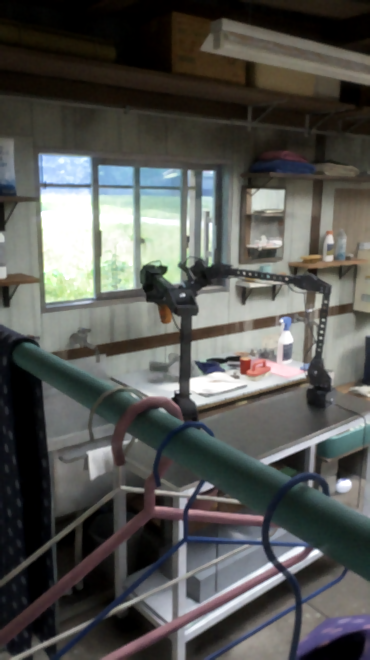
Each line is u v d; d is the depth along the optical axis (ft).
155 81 7.851
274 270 11.021
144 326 9.398
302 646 1.424
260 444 6.989
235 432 7.333
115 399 1.457
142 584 7.165
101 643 7.161
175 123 9.007
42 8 7.815
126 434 7.413
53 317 8.371
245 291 10.621
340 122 11.328
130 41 8.644
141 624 7.486
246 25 6.315
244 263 10.503
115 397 1.463
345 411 8.101
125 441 7.174
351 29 10.099
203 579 6.784
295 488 1.011
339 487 10.781
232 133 9.742
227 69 8.266
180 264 8.346
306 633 7.372
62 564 8.675
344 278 12.398
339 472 11.688
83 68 7.095
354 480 11.367
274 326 11.313
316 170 10.400
